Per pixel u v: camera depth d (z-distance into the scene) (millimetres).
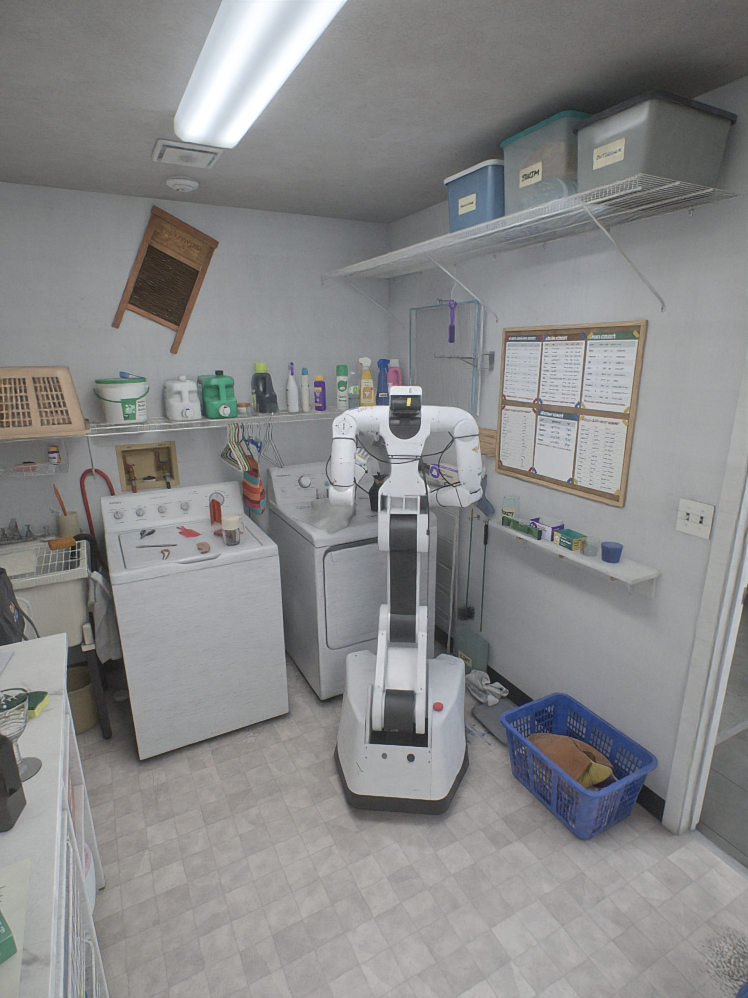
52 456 2559
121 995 1519
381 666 2146
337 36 1265
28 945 756
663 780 2024
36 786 1033
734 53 1355
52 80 1457
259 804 2153
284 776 2293
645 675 2029
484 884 1823
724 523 1679
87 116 1682
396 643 2870
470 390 2604
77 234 2489
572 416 2150
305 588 2706
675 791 1971
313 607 2637
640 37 1281
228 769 2334
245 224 2812
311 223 2966
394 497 2144
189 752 2435
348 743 2141
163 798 2186
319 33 1144
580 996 1506
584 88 1531
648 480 1904
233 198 2607
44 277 2472
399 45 1305
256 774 2305
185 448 2949
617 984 1534
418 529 2081
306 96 1563
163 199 2613
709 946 1628
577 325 2060
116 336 2664
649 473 1896
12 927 780
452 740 2126
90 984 1428
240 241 2821
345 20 1203
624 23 1224
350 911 1740
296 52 1208
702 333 1669
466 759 2243
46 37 1257
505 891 1799
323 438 3316
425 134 1849
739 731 2533
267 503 3250
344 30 1241
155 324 2731
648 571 1904
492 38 1279
